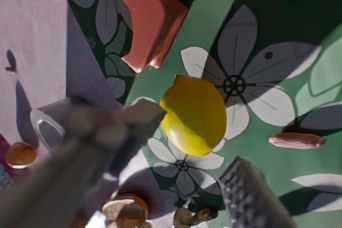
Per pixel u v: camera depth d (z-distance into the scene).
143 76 0.163
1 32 0.263
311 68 0.098
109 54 0.171
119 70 0.175
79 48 0.192
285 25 0.095
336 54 0.090
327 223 0.141
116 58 0.169
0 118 0.525
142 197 0.295
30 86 0.305
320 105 0.104
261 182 0.055
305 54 0.096
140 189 0.285
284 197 0.149
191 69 0.135
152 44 0.109
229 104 0.133
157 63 0.139
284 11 0.093
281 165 0.136
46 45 0.220
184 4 0.115
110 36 0.160
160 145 0.200
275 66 0.106
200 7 0.111
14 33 0.245
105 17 0.152
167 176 0.224
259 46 0.106
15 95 0.364
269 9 0.095
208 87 0.104
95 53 0.180
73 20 0.176
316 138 0.108
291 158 0.129
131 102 0.189
